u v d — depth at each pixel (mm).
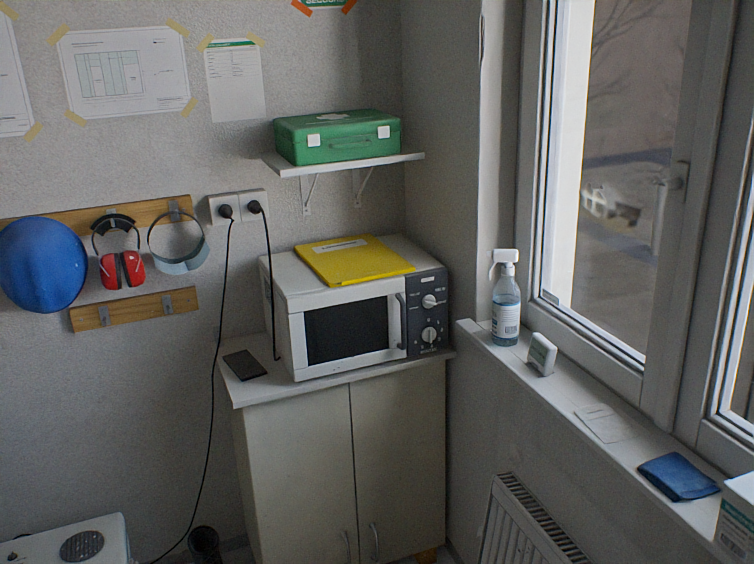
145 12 1712
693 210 1156
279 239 2053
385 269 1837
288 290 1764
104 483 2130
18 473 2018
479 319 1847
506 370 1637
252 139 1919
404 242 2060
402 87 2022
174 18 1740
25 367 1916
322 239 2103
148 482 2184
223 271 2025
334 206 2078
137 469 2154
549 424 1584
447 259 1943
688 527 1141
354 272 1826
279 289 1784
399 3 1932
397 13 1940
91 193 1817
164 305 1972
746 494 1035
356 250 1979
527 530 1637
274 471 1937
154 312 1971
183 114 1828
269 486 1949
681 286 1212
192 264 1910
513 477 1777
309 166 1764
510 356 1668
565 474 1557
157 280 1963
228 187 1942
